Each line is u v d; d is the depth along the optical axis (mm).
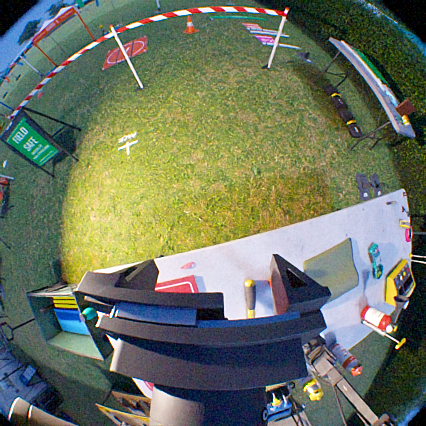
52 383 1228
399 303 273
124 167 1281
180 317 62
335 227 503
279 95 1271
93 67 1356
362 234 498
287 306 84
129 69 1324
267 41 1288
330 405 1122
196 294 69
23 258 1298
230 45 1306
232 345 51
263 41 1288
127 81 1316
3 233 1331
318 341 434
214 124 1273
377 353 1137
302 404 1157
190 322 60
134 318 62
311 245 503
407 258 481
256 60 1290
